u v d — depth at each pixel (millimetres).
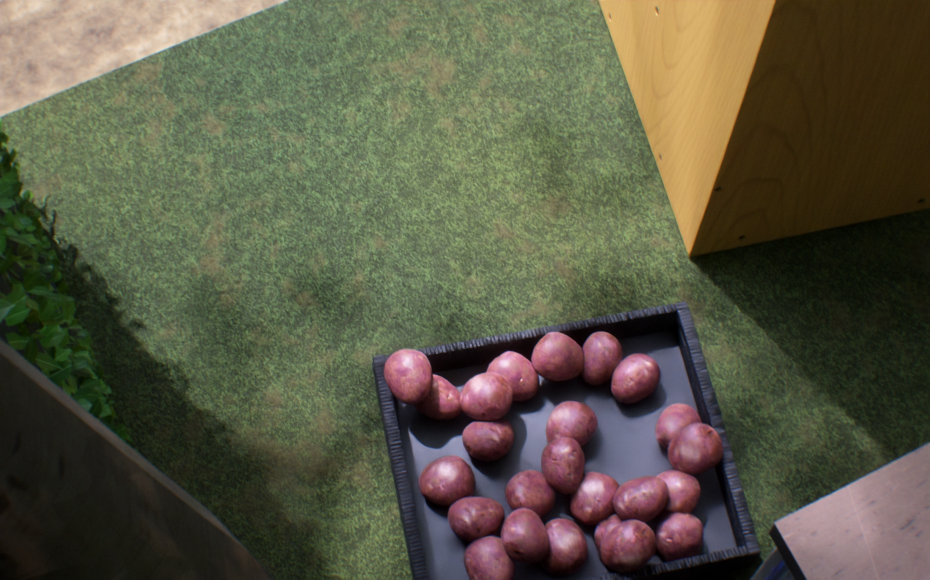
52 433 285
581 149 2218
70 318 1873
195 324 2068
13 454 266
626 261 2124
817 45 1676
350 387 2025
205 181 2183
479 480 1942
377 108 2250
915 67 1774
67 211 2156
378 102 2255
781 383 2033
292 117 2240
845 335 2070
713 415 1922
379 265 2116
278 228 2144
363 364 2041
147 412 2003
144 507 332
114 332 2060
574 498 1887
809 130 1860
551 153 2214
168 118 2238
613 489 1882
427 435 1972
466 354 1984
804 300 2097
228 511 1935
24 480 273
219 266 2113
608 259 2125
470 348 1969
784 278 2113
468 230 2146
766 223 2082
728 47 1761
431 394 1933
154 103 2252
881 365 2048
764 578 1236
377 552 1911
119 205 2162
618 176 2194
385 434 1967
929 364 2050
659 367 2024
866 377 2039
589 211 2164
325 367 2038
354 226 2147
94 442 308
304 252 2125
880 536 1129
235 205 2163
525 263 2120
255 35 2315
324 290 2096
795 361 2050
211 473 1961
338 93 2262
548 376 1956
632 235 2145
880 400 2021
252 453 1976
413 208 2163
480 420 1926
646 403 1998
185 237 2136
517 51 2306
